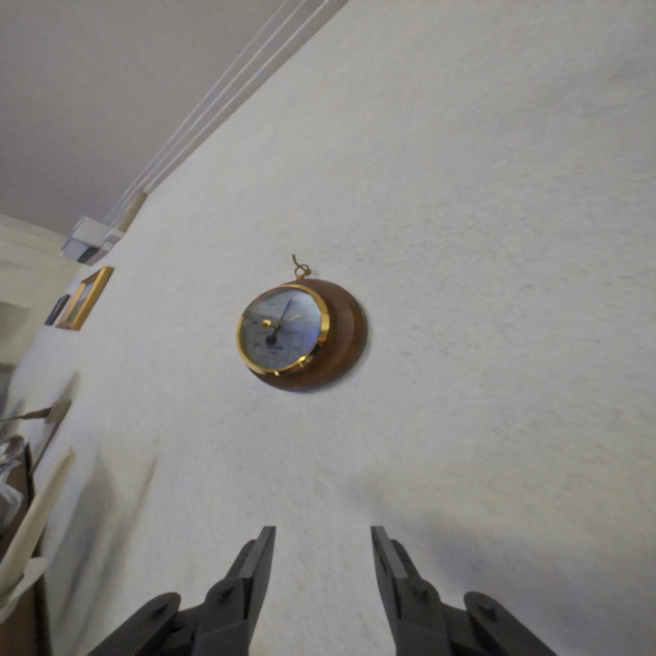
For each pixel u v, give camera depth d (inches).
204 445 8.78
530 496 3.78
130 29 28.41
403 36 13.07
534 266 5.04
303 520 5.65
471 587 3.75
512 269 5.26
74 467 15.07
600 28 6.41
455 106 8.43
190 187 30.90
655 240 4.15
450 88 8.98
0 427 41.89
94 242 52.74
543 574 3.42
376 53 14.22
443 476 4.50
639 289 4.02
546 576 3.40
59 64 32.77
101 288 37.99
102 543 9.97
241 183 19.09
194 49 29.93
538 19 7.84
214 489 7.63
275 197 14.16
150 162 49.74
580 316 4.31
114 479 11.56
